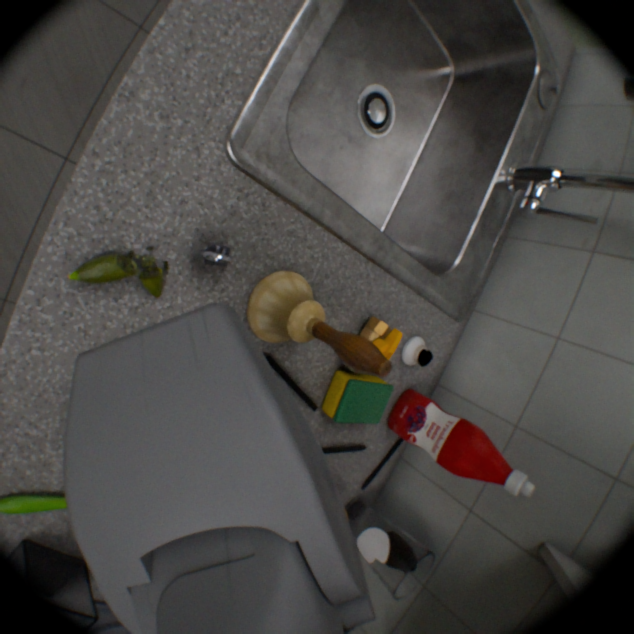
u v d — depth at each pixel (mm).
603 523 374
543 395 488
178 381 110
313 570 99
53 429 276
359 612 114
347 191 592
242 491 100
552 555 380
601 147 527
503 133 551
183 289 310
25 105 808
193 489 100
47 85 823
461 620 445
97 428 107
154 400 108
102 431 106
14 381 249
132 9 873
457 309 579
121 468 102
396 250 451
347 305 433
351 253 412
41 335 253
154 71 245
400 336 425
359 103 552
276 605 88
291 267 369
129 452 103
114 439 105
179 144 273
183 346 116
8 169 833
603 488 391
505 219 591
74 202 242
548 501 433
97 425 107
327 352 436
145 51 237
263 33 281
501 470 419
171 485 100
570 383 466
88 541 98
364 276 435
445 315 567
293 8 288
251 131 301
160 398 108
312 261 382
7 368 244
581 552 378
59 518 297
